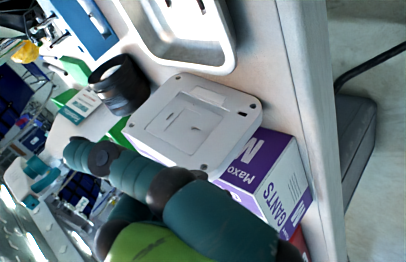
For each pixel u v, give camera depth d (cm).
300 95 23.0
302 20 18.4
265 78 24.0
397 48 77.0
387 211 155.8
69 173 326.4
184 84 30.6
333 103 26.0
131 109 38.3
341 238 44.6
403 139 112.5
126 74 36.4
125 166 11.6
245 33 21.6
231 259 8.2
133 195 11.5
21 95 307.9
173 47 27.9
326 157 28.8
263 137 28.9
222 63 22.7
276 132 28.6
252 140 29.3
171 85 31.1
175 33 26.9
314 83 22.1
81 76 56.1
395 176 131.1
